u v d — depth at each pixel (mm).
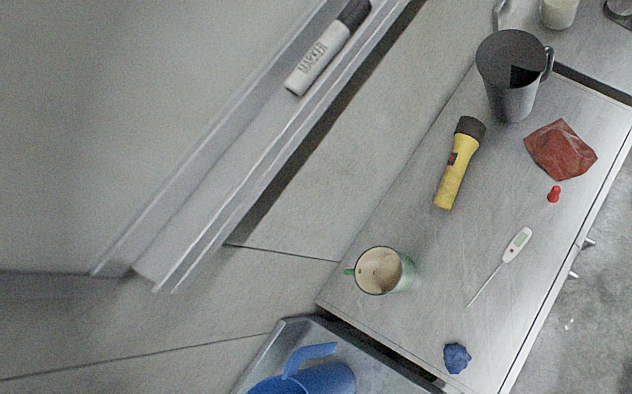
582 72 681
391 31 426
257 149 288
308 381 425
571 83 674
